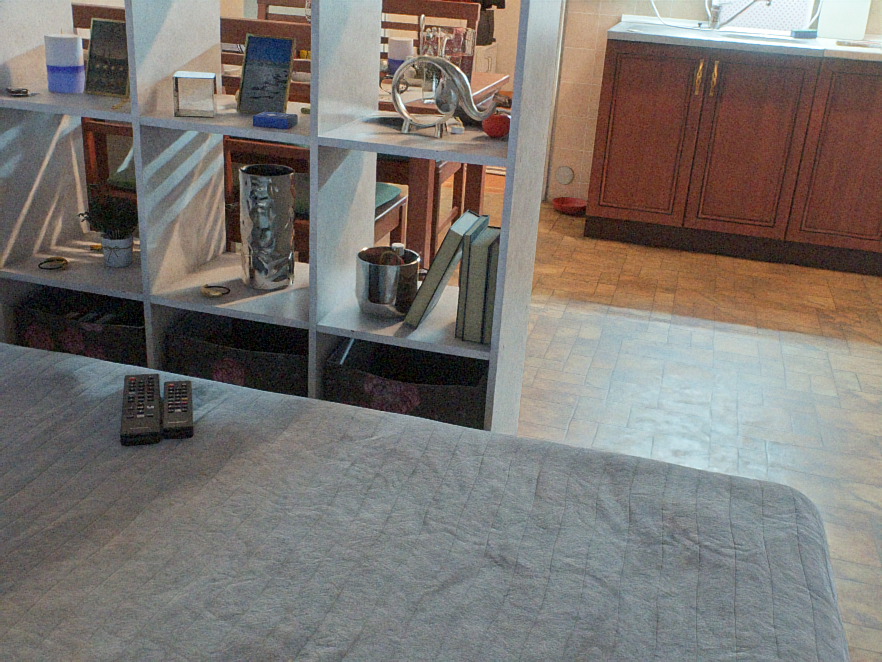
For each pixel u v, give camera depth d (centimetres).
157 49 184.3
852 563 194.6
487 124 179.7
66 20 213.2
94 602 91.8
